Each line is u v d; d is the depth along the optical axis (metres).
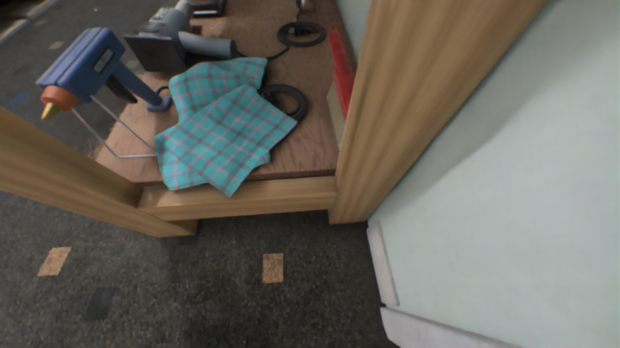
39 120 0.650
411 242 0.279
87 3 1.100
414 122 0.180
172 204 0.308
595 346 0.102
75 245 0.452
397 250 0.326
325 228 0.469
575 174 0.105
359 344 0.363
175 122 0.370
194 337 0.369
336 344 0.363
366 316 0.384
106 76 0.268
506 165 0.141
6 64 0.810
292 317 0.383
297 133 0.356
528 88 0.124
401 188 0.298
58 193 0.245
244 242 0.454
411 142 0.207
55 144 0.212
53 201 0.262
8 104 0.689
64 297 0.401
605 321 0.098
